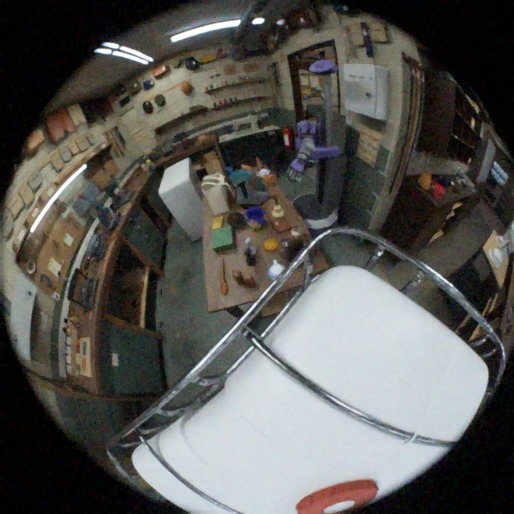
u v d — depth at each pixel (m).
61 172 0.609
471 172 0.908
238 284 0.830
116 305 1.424
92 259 1.091
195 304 1.631
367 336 0.271
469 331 0.583
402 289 0.372
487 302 0.478
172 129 2.140
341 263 1.616
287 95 1.693
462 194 0.753
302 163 0.794
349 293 0.333
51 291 0.525
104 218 1.176
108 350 0.711
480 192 0.909
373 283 0.340
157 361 1.196
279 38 0.666
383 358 0.236
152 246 1.808
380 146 0.854
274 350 0.316
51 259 0.578
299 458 0.146
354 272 0.375
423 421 0.101
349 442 0.147
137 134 1.890
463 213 1.118
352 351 0.263
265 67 1.547
